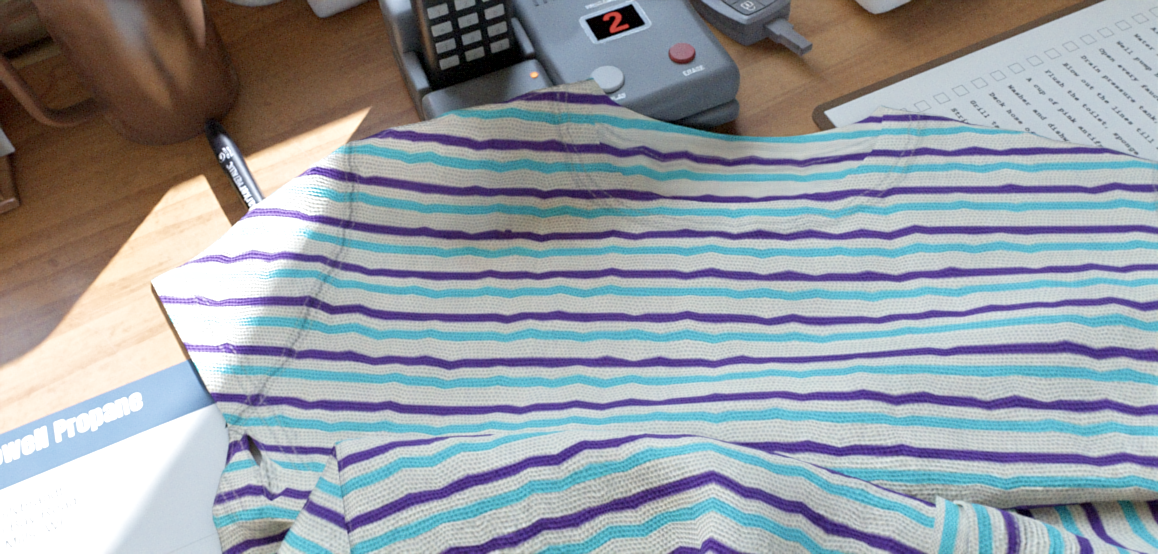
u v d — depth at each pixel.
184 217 0.515
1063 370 0.405
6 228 0.520
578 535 0.373
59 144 0.554
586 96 0.474
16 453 0.440
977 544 0.350
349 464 0.390
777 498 0.363
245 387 0.447
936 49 0.544
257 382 0.448
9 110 0.573
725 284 0.459
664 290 0.459
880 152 0.495
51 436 0.443
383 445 0.395
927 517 0.363
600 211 0.491
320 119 0.550
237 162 0.518
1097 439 0.389
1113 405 0.398
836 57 0.547
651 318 0.451
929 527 0.361
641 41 0.509
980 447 0.388
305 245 0.481
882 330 0.435
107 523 0.417
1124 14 0.543
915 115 0.508
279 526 0.399
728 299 0.454
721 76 0.492
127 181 0.533
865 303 0.448
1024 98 0.512
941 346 0.418
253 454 0.430
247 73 0.577
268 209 0.493
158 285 0.487
